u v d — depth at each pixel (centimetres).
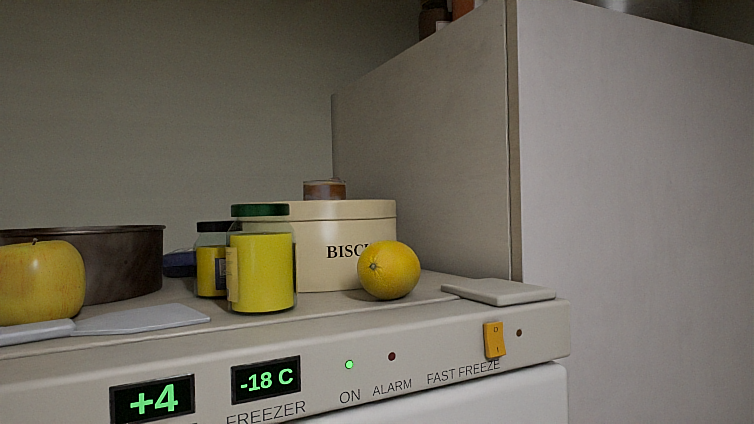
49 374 27.8
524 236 54.8
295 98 101.3
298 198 101.5
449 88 65.9
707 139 71.2
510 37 55.5
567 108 58.0
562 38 57.6
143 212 88.1
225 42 94.8
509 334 42.4
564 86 57.7
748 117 76.4
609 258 61.3
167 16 90.0
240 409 31.8
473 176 61.8
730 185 74.0
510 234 56.5
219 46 94.3
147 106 88.5
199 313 40.7
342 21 106.2
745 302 75.9
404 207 77.7
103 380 28.2
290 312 42.1
